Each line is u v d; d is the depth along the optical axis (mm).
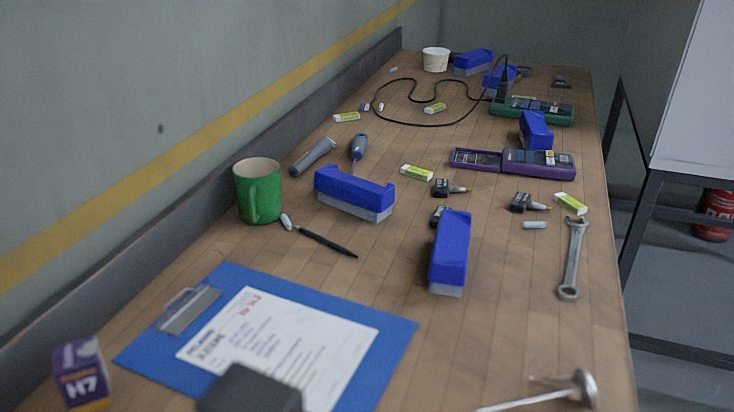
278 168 886
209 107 874
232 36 902
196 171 871
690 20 1191
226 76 907
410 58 1833
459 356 660
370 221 926
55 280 632
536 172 1073
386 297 753
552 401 604
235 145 976
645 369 1809
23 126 555
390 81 1590
